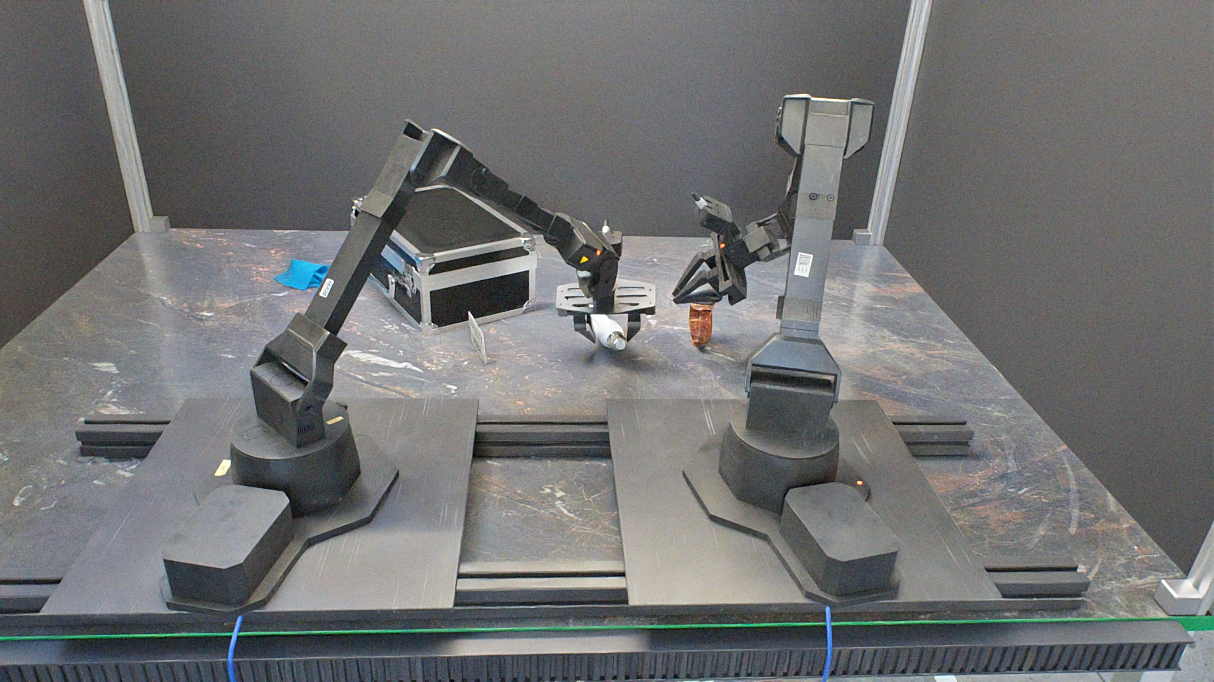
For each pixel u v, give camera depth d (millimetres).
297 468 904
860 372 1371
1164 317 1022
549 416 1147
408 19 1620
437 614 876
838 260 1781
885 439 1122
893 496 1017
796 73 1713
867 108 922
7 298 1333
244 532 835
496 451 1126
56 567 922
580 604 885
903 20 1679
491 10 1622
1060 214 1229
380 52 1645
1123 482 1092
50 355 1309
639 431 1114
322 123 1700
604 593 877
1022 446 1205
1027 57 1316
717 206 1251
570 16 1636
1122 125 1099
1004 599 919
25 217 1378
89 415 1103
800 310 943
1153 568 995
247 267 1623
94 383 1245
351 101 1683
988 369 1398
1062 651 901
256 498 881
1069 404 1204
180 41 1613
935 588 885
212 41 1617
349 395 1246
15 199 1352
